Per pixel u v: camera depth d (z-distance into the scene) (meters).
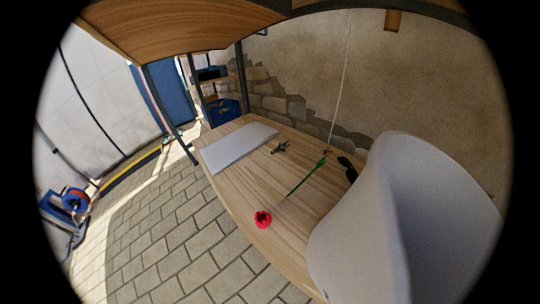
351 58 0.293
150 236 0.265
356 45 0.245
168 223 0.339
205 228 0.355
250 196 0.292
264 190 0.307
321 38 0.311
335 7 0.128
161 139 1.014
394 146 0.091
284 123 0.824
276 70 0.589
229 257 0.281
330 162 0.379
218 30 0.197
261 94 0.839
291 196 0.289
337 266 0.051
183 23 0.107
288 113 0.758
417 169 0.087
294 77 0.541
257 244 0.196
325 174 0.339
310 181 0.323
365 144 0.462
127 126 0.534
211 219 0.389
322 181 0.319
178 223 0.354
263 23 0.201
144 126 0.679
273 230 0.221
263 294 0.188
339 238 0.066
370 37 0.189
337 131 0.557
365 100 0.356
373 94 0.315
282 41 0.433
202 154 0.429
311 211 0.251
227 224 0.379
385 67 0.221
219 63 0.963
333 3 0.121
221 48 0.380
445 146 0.138
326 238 0.095
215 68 0.551
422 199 0.081
